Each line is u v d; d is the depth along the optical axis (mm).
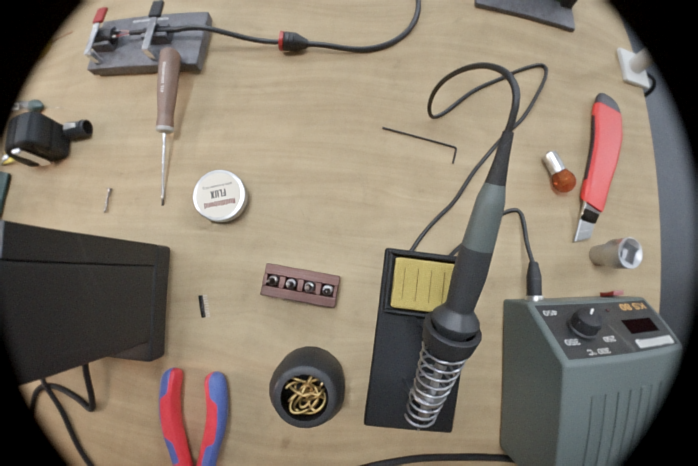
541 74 322
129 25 308
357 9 328
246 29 325
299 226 305
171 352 293
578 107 319
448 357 198
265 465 283
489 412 288
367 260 302
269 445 285
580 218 301
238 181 291
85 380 273
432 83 320
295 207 307
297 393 251
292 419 244
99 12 281
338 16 327
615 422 195
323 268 301
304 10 328
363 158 311
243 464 283
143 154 311
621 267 264
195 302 297
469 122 316
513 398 264
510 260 302
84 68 322
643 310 240
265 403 289
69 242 173
